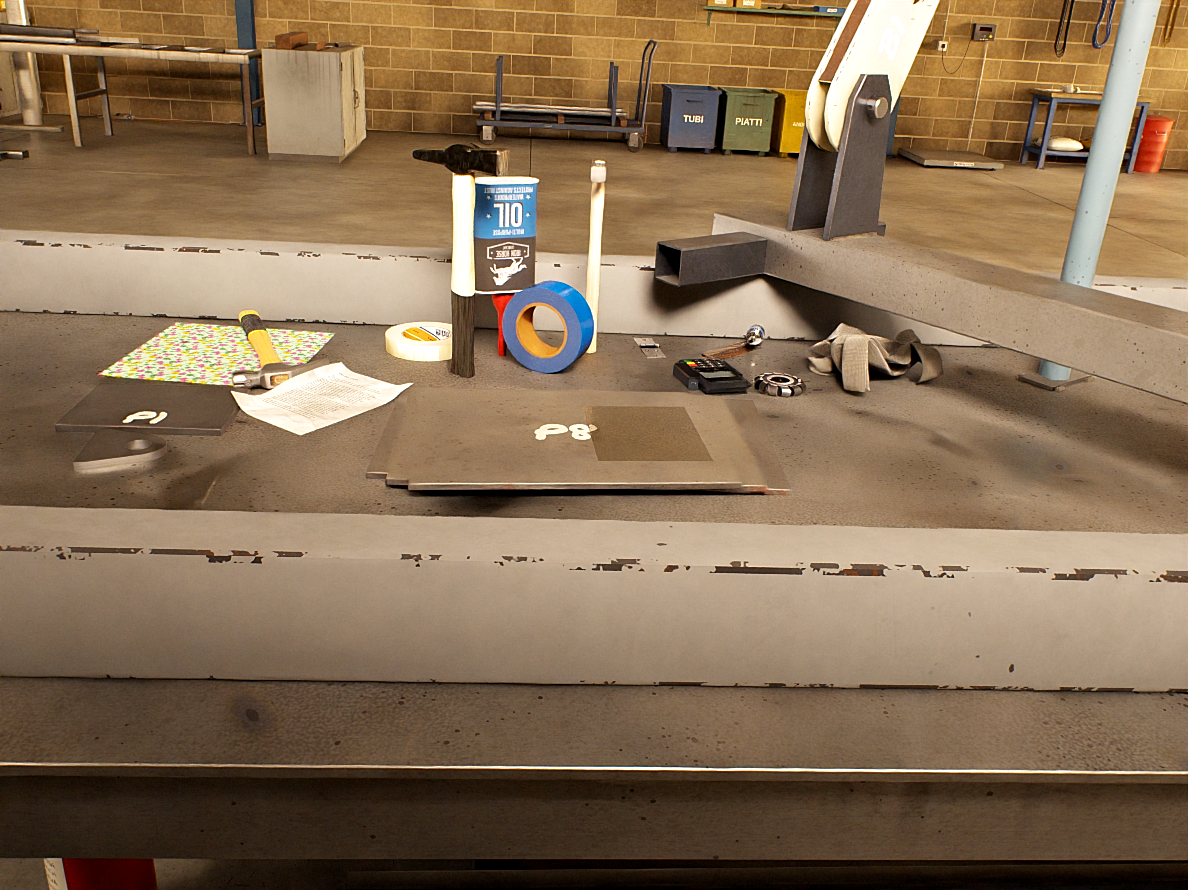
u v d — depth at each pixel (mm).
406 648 863
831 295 1803
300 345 1663
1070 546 911
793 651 884
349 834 861
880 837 892
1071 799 886
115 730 806
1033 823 895
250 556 825
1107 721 884
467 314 1530
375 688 872
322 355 1628
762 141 10430
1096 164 1559
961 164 10395
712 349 1763
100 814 839
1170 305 1842
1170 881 1753
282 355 1615
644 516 1185
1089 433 1499
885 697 898
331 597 841
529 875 1687
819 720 864
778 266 1732
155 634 846
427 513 1163
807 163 1664
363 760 791
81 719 816
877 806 878
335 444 1322
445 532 873
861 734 851
